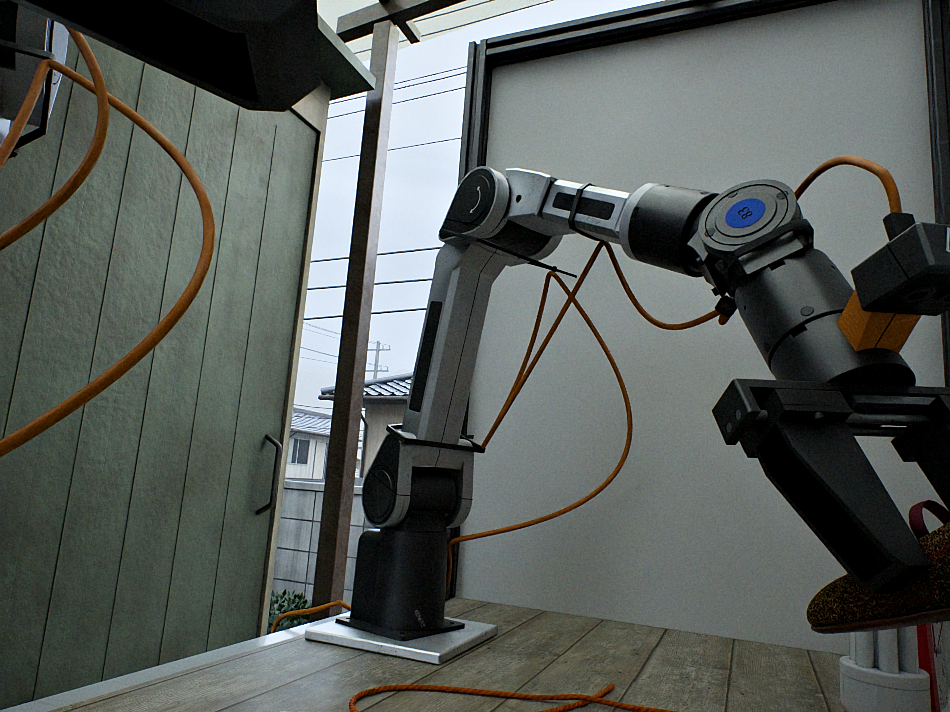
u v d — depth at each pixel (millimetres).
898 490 683
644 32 883
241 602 1322
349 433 1489
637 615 757
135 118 323
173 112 1173
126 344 1082
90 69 303
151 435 1124
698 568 742
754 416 300
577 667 558
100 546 1037
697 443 768
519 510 835
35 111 371
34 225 275
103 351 1042
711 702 489
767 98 813
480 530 850
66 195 282
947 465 311
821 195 767
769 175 794
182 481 1187
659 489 774
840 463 285
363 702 437
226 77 127
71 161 995
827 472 280
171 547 1164
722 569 732
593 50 920
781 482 301
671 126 854
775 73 815
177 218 1178
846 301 342
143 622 1109
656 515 770
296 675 484
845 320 326
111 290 1056
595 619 767
